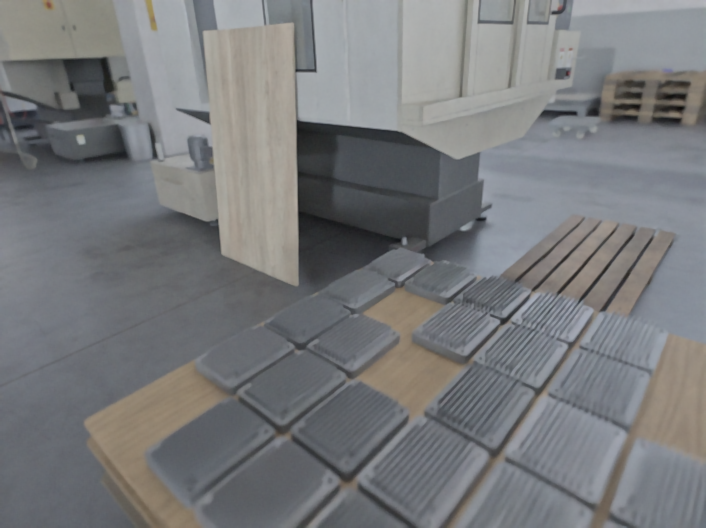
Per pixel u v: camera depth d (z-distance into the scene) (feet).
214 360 3.545
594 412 2.971
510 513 2.348
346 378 3.486
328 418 2.917
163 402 3.316
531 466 2.603
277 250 7.095
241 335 3.807
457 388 3.131
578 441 2.753
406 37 4.916
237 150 7.110
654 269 6.755
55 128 15.681
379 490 2.496
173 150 16.554
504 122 7.358
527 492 2.388
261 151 6.722
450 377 3.455
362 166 8.379
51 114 18.633
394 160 7.844
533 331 3.856
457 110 5.577
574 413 2.908
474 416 2.947
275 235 7.029
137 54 15.268
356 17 5.160
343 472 2.628
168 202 10.218
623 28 21.670
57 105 16.175
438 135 5.934
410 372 3.524
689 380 3.332
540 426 2.794
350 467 2.640
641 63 21.681
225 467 2.671
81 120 17.385
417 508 2.385
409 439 2.744
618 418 2.908
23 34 13.825
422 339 3.787
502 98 6.431
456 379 3.301
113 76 17.296
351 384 3.285
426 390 3.334
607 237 8.014
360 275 4.734
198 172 9.024
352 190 8.379
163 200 10.353
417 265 5.036
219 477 2.632
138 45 15.021
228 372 3.375
